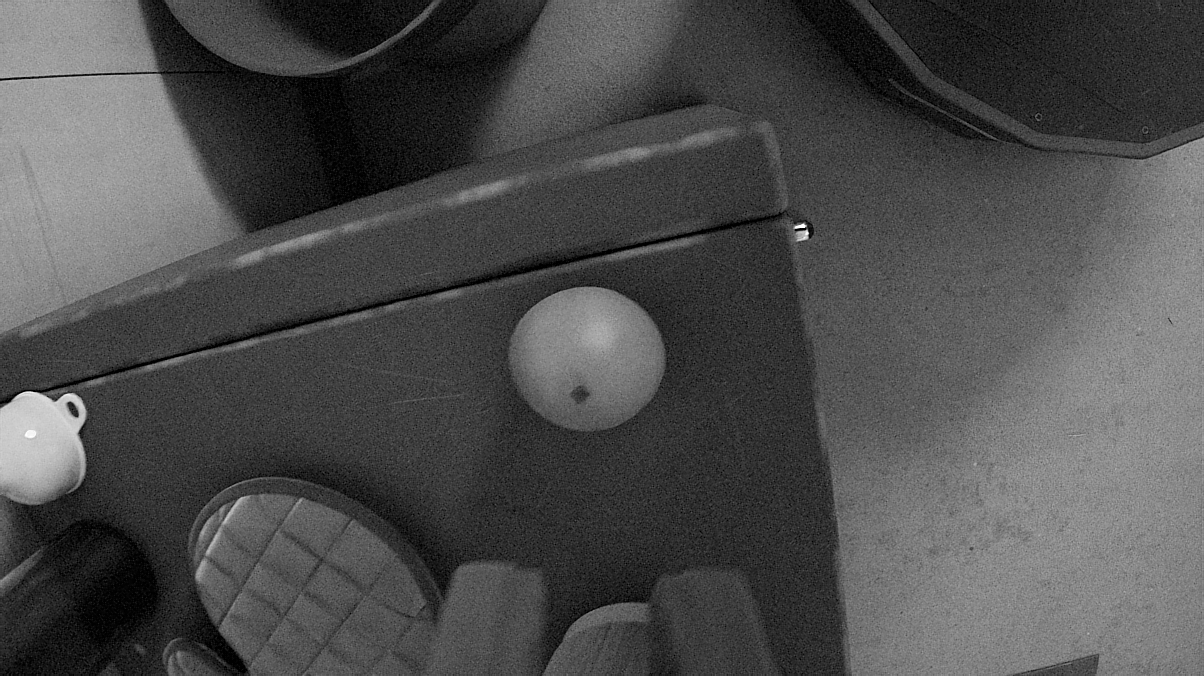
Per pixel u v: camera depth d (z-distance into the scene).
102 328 0.299
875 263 0.845
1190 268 0.778
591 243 0.256
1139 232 0.776
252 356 0.291
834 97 0.787
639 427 0.277
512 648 0.074
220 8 0.546
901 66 0.549
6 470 0.293
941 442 0.909
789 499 0.279
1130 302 0.807
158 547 0.340
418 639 0.300
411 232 0.263
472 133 0.861
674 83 0.809
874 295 0.858
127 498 0.332
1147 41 0.496
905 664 1.041
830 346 0.888
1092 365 0.843
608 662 0.261
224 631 0.316
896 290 0.852
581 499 0.292
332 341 0.283
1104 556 0.932
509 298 0.267
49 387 0.319
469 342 0.275
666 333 0.263
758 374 0.263
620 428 0.278
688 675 0.070
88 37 0.459
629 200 0.249
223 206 0.608
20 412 0.305
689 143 0.240
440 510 0.303
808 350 0.258
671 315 0.260
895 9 0.528
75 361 0.308
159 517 0.333
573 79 0.823
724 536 0.289
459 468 0.295
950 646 1.020
